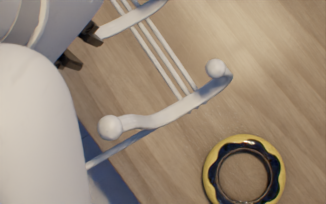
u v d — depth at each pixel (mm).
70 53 584
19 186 274
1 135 269
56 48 491
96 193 1106
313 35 965
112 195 1107
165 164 945
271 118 954
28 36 404
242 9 965
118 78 953
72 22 481
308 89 959
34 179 278
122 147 600
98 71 953
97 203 1105
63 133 294
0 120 269
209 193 926
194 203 942
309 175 949
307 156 951
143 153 946
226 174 947
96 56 954
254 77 958
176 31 960
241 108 954
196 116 951
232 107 954
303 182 948
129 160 944
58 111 291
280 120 954
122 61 955
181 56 957
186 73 623
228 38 961
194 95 611
